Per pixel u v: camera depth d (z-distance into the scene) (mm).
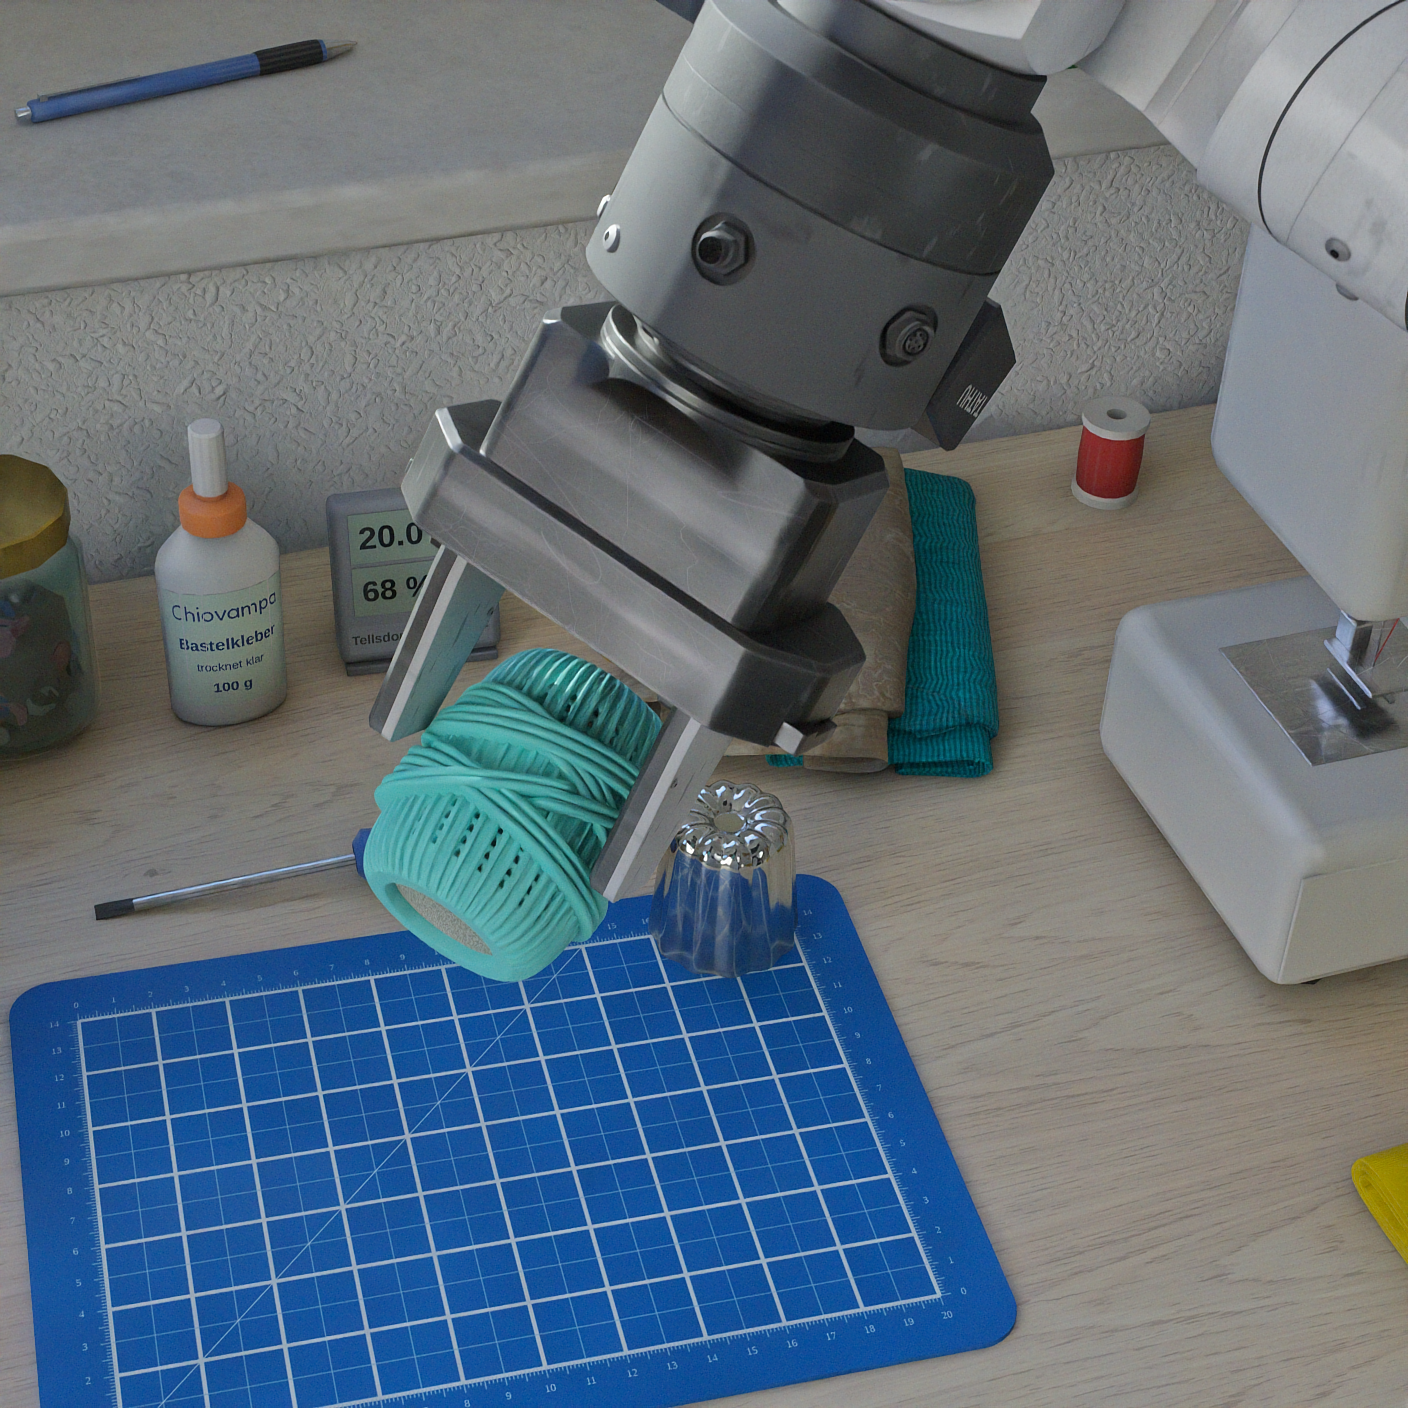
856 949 969
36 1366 817
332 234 1040
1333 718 962
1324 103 541
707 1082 916
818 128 571
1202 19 612
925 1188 883
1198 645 994
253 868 994
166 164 1039
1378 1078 933
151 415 1109
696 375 613
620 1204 872
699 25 597
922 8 566
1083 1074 929
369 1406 807
